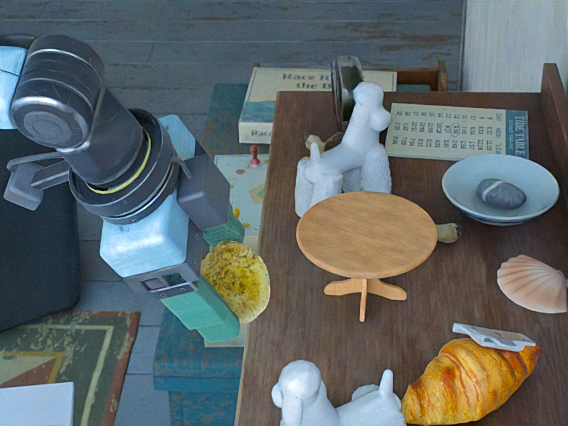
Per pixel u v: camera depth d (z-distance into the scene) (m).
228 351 1.608
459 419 0.868
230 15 3.676
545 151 1.198
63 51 0.661
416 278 1.026
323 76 2.190
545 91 1.245
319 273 1.035
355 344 0.955
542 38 1.446
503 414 0.883
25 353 2.348
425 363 0.933
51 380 2.280
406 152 1.195
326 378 0.921
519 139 1.211
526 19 1.583
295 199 1.089
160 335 1.640
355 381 0.918
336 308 0.994
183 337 1.635
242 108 2.179
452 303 0.996
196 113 3.156
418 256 0.938
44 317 2.442
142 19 3.665
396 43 3.480
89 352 2.346
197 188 0.729
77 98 0.654
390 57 3.406
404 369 0.928
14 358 2.337
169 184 0.721
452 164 1.181
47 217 2.309
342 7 3.705
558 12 1.337
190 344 1.622
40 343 2.373
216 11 3.704
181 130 0.762
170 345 1.621
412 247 0.948
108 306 2.471
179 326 1.655
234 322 0.804
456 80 3.277
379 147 1.080
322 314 0.988
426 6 3.695
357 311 0.990
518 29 1.660
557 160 1.167
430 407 0.863
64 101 0.647
